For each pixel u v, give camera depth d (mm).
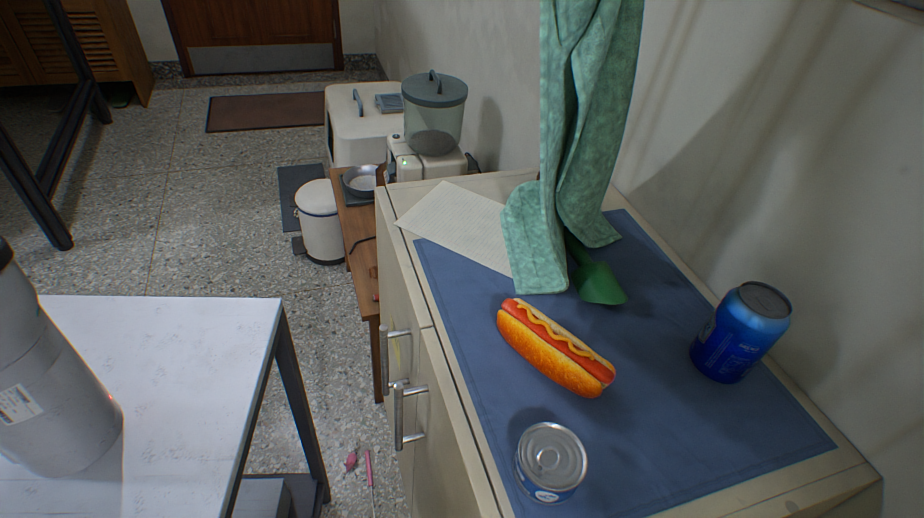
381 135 1709
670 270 708
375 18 2801
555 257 621
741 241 627
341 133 1695
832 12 482
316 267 1733
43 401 424
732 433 523
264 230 1855
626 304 651
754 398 558
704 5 626
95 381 488
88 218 1825
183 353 603
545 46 475
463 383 543
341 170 1459
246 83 2752
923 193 434
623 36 487
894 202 456
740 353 521
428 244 708
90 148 2160
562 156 608
